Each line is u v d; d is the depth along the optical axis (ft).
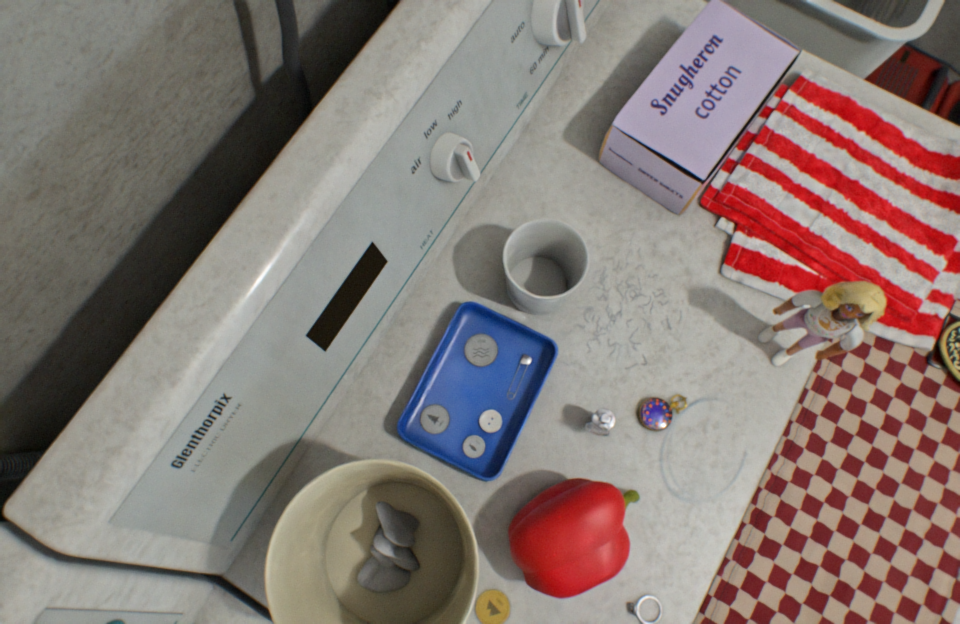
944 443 1.709
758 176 1.853
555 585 1.416
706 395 1.736
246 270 1.321
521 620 1.577
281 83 2.339
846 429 1.714
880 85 4.777
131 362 1.265
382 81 1.446
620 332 1.778
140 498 1.270
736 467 1.686
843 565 1.622
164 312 1.294
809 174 1.860
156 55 1.762
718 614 1.586
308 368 1.543
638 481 1.672
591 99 1.974
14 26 1.384
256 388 1.421
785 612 1.591
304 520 1.381
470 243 1.839
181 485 1.348
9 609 1.149
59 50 1.503
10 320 1.796
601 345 1.767
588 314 1.790
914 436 1.712
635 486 1.668
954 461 1.697
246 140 2.334
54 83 1.535
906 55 4.855
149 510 1.302
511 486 1.662
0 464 1.942
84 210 1.825
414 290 1.797
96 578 1.263
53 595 1.195
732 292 1.815
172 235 2.241
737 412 1.725
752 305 1.806
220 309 1.298
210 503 1.443
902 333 1.760
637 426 1.710
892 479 1.683
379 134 1.438
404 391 1.723
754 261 1.816
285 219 1.353
